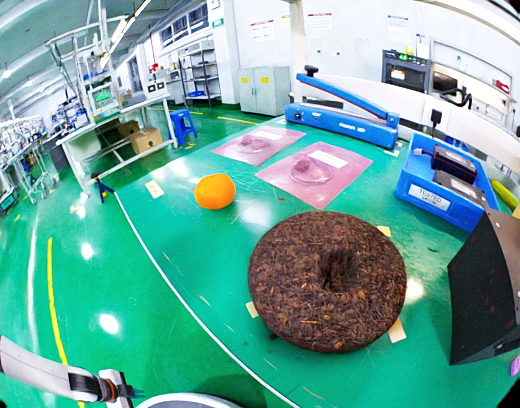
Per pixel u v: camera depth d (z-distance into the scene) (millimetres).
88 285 1026
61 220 1642
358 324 147
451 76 1320
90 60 1347
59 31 2053
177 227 312
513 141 190
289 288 190
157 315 907
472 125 307
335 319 156
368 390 105
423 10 1041
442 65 1291
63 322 753
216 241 283
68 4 1288
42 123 7959
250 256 258
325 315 161
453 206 227
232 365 699
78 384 140
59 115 8614
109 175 2353
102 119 1756
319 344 142
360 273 193
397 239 245
